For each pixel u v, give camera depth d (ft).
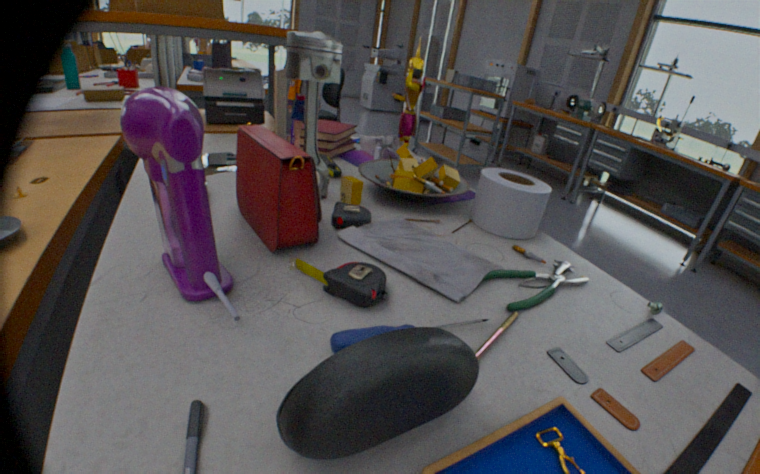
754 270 10.336
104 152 2.328
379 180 2.373
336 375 0.697
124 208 1.682
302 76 1.711
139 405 0.839
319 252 1.704
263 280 1.426
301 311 1.317
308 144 2.023
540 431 1.022
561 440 1.010
